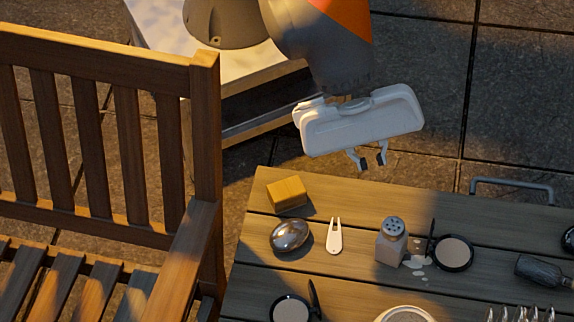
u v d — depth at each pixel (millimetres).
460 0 2822
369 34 1540
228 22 2236
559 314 1660
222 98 2265
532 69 2666
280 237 1725
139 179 1719
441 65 2685
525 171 2477
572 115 2574
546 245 1734
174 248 1637
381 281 1702
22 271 1885
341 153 2525
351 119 1591
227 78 2233
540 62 2680
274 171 1840
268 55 2269
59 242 2395
